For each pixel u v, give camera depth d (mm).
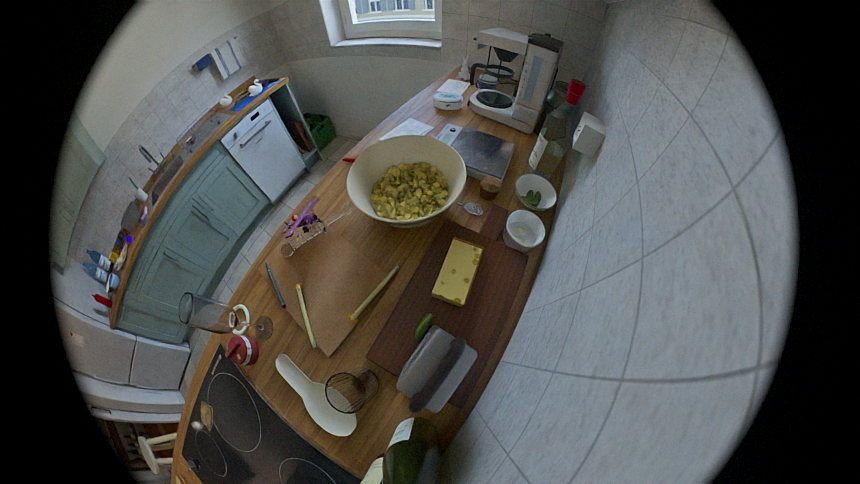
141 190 657
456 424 308
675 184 95
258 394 317
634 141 177
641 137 160
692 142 72
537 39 367
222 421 267
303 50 1215
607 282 165
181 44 429
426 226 488
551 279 328
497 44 428
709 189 56
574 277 245
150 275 687
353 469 261
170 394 738
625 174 190
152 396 511
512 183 536
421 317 385
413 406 144
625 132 206
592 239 236
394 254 461
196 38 510
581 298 203
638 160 163
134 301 548
